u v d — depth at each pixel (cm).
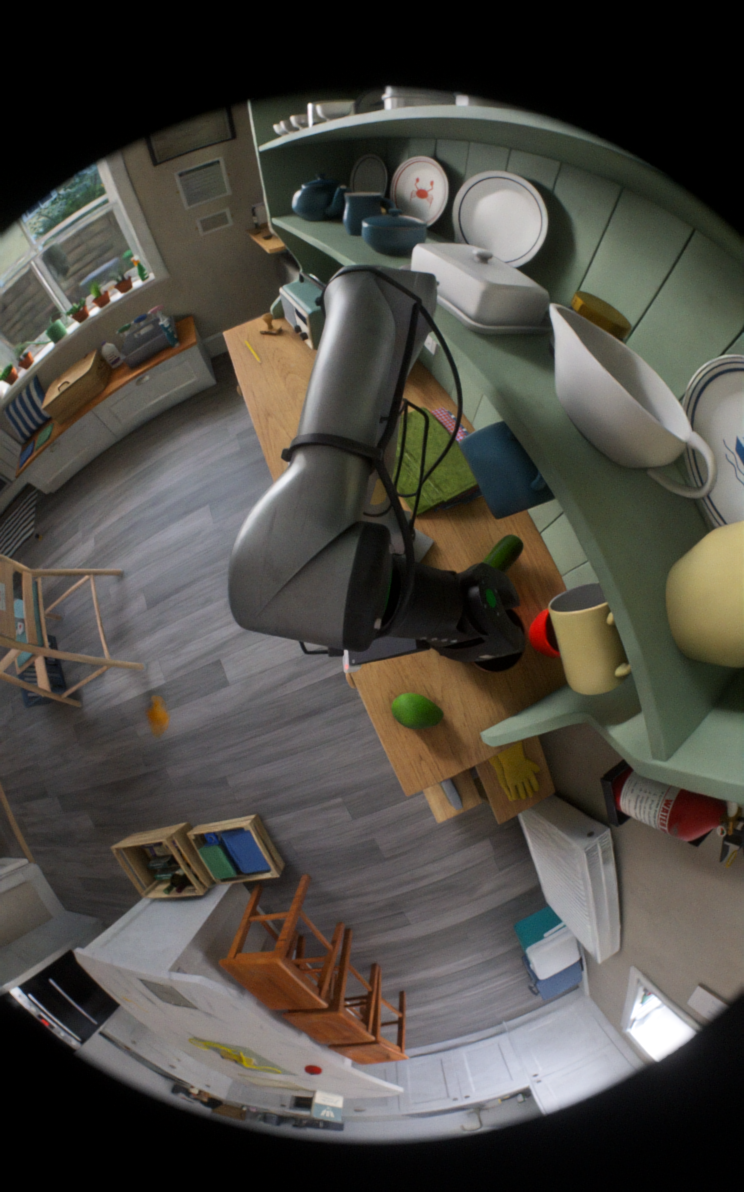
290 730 142.7
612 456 20.8
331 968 86.9
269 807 136.8
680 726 19.2
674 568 19.9
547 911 119.3
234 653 147.8
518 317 23.2
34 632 86.2
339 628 15.6
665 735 19.1
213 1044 31.1
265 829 134.6
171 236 66.8
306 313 58.1
